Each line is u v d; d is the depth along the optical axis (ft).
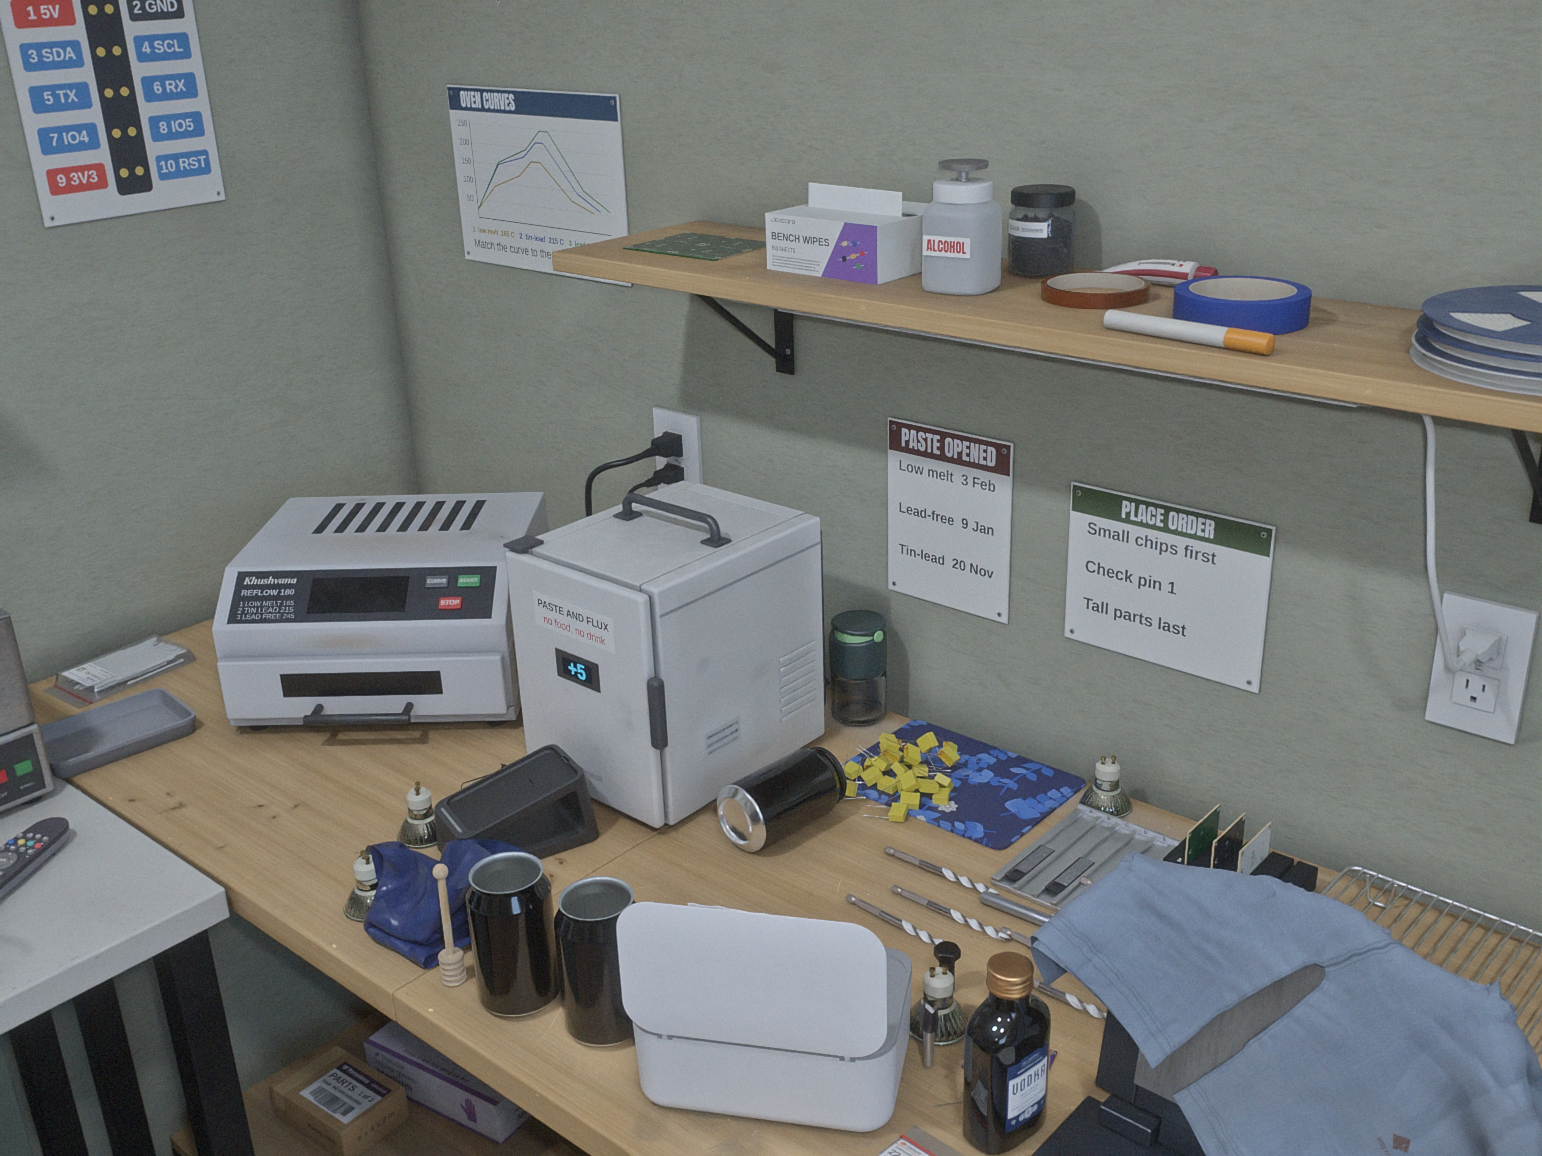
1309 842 4.519
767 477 5.533
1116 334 3.671
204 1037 4.692
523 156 5.842
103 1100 6.381
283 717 5.300
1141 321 3.638
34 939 4.295
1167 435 4.405
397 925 4.164
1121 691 4.796
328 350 6.528
